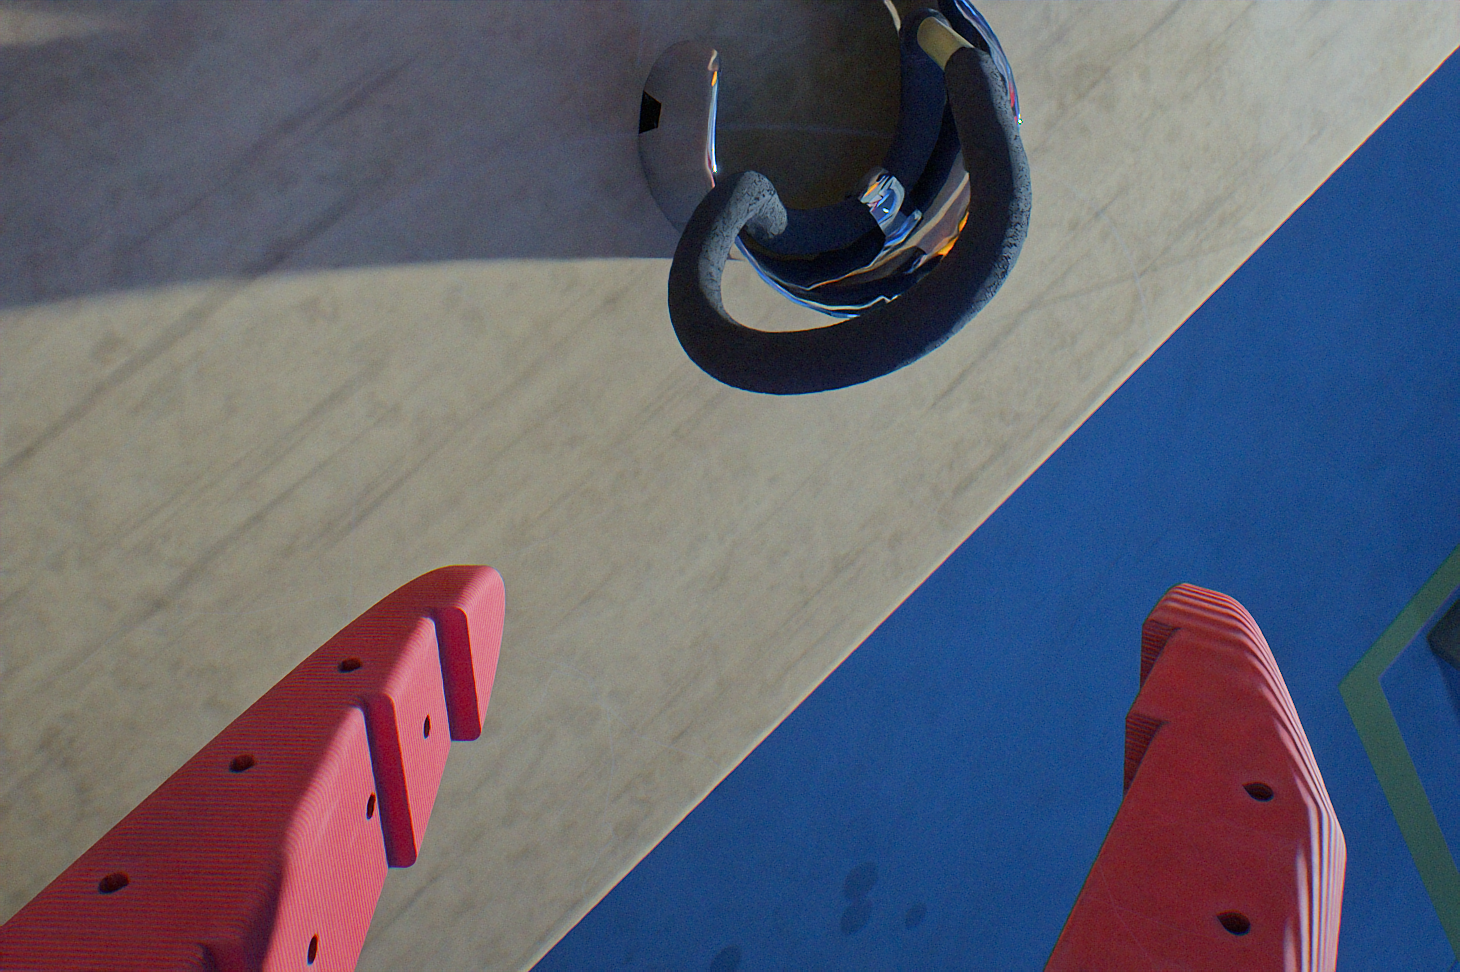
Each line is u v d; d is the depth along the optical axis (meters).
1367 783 1.732
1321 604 1.610
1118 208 0.264
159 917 0.084
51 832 0.189
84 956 0.081
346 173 0.191
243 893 0.085
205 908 0.084
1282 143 0.283
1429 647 1.740
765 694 0.245
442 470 0.207
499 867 0.225
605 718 0.229
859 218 0.213
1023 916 1.462
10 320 0.174
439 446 0.206
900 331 0.148
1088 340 0.267
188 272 0.184
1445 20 0.301
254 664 0.198
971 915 1.422
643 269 0.217
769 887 1.280
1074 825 1.473
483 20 0.197
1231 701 0.098
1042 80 0.249
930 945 1.401
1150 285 0.272
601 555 0.223
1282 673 1.600
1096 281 0.265
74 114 0.173
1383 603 1.671
